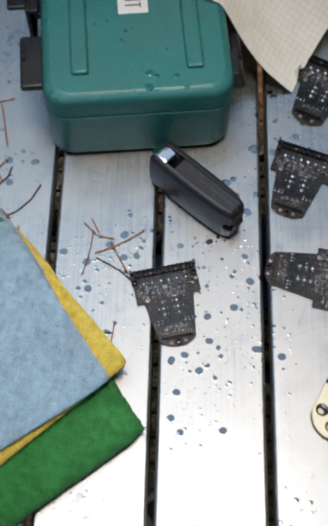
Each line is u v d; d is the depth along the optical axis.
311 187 0.590
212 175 0.554
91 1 0.572
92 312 0.553
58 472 0.490
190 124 0.575
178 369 0.537
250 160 0.602
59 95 0.541
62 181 0.594
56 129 0.576
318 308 0.555
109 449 0.498
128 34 0.560
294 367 0.538
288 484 0.508
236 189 0.592
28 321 0.512
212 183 0.553
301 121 0.616
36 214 0.583
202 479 0.509
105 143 0.589
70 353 0.502
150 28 0.563
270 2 0.618
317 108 0.616
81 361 0.499
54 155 0.603
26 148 0.605
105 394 0.509
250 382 0.534
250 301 0.557
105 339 0.516
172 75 0.547
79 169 0.598
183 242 0.575
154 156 0.560
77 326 0.520
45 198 0.588
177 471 0.511
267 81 0.630
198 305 0.556
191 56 0.549
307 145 0.607
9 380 0.497
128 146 0.595
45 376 0.498
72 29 0.558
